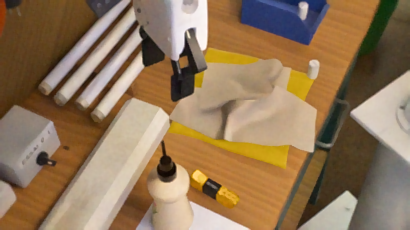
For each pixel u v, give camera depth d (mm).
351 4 1289
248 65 1168
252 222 950
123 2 1253
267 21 1217
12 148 968
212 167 1021
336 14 1269
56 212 917
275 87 1071
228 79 1147
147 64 719
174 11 578
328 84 1140
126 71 1117
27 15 1044
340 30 1237
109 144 999
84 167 975
